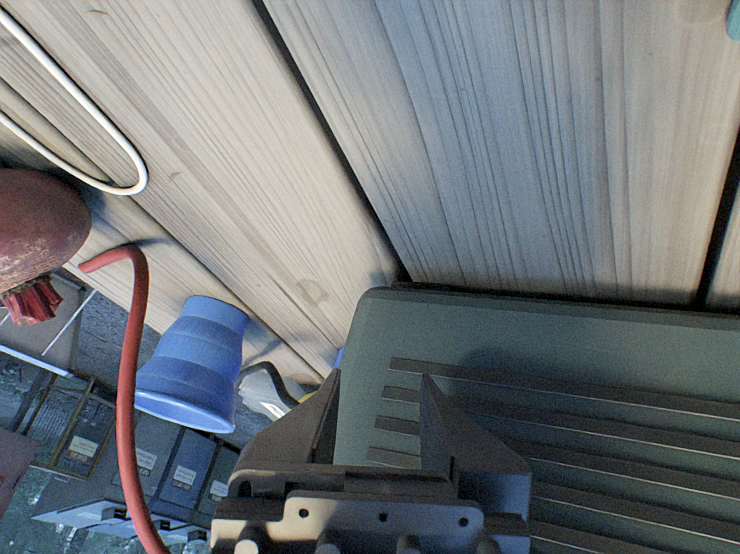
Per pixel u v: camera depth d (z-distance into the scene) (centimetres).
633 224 23.3
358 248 30.7
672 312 25.8
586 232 24.5
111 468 552.8
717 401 23.3
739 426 22.7
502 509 17.2
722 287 25.6
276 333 47.4
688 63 16.6
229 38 20.1
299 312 41.0
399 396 27.4
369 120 21.9
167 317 49.7
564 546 22.5
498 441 18.9
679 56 16.5
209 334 41.0
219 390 40.0
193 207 31.4
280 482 16.5
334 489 16.7
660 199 21.7
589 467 23.5
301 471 16.5
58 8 21.1
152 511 598.7
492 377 26.4
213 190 29.3
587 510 22.9
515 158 21.7
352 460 26.7
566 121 19.5
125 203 33.1
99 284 46.5
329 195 27.0
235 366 42.1
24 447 495.4
